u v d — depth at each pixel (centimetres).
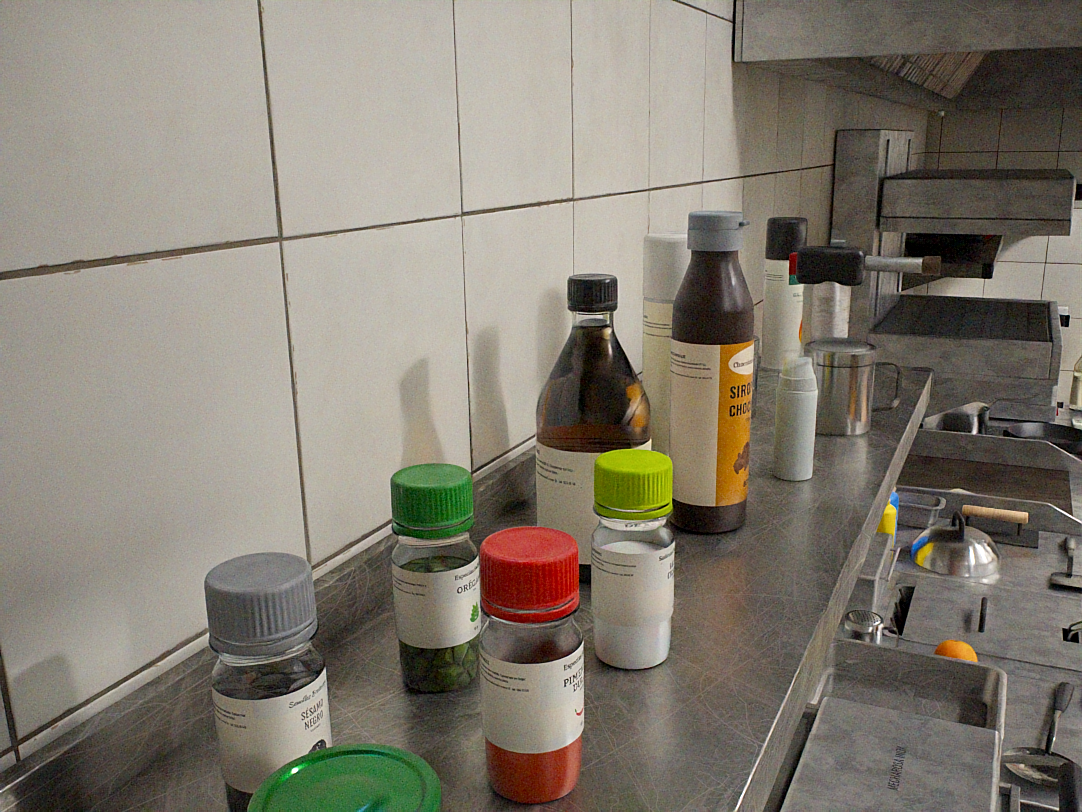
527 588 42.1
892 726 134.5
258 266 53.7
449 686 54.3
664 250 81.7
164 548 49.7
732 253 71.5
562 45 84.9
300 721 41.4
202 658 51.3
